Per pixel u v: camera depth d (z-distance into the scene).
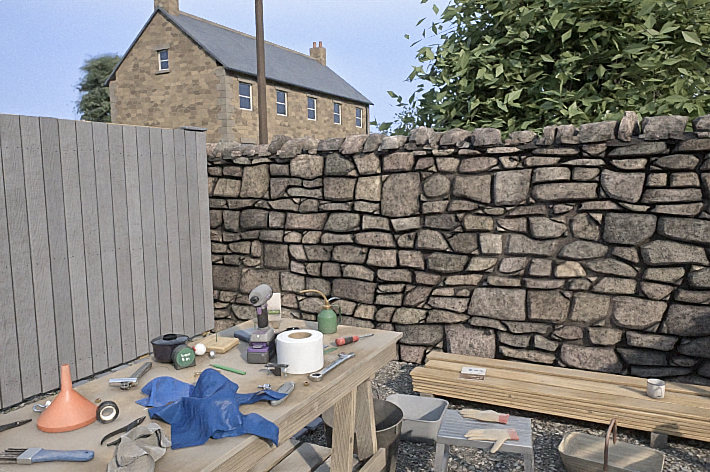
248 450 1.363
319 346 1.808
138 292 4.276
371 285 4.316
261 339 1.896
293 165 4.535
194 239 4.799
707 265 3.329
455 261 3.980
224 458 1.267
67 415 1.412
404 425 2.959
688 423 2.797
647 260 3.423
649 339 3.450
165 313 4.530
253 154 4.683
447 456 2.432
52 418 1.405
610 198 3.534
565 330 3.686
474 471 2.664
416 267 4.122
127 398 1.605
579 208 3.596
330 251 4.524
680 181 3.295
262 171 4.670
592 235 3.568
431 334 4.157
